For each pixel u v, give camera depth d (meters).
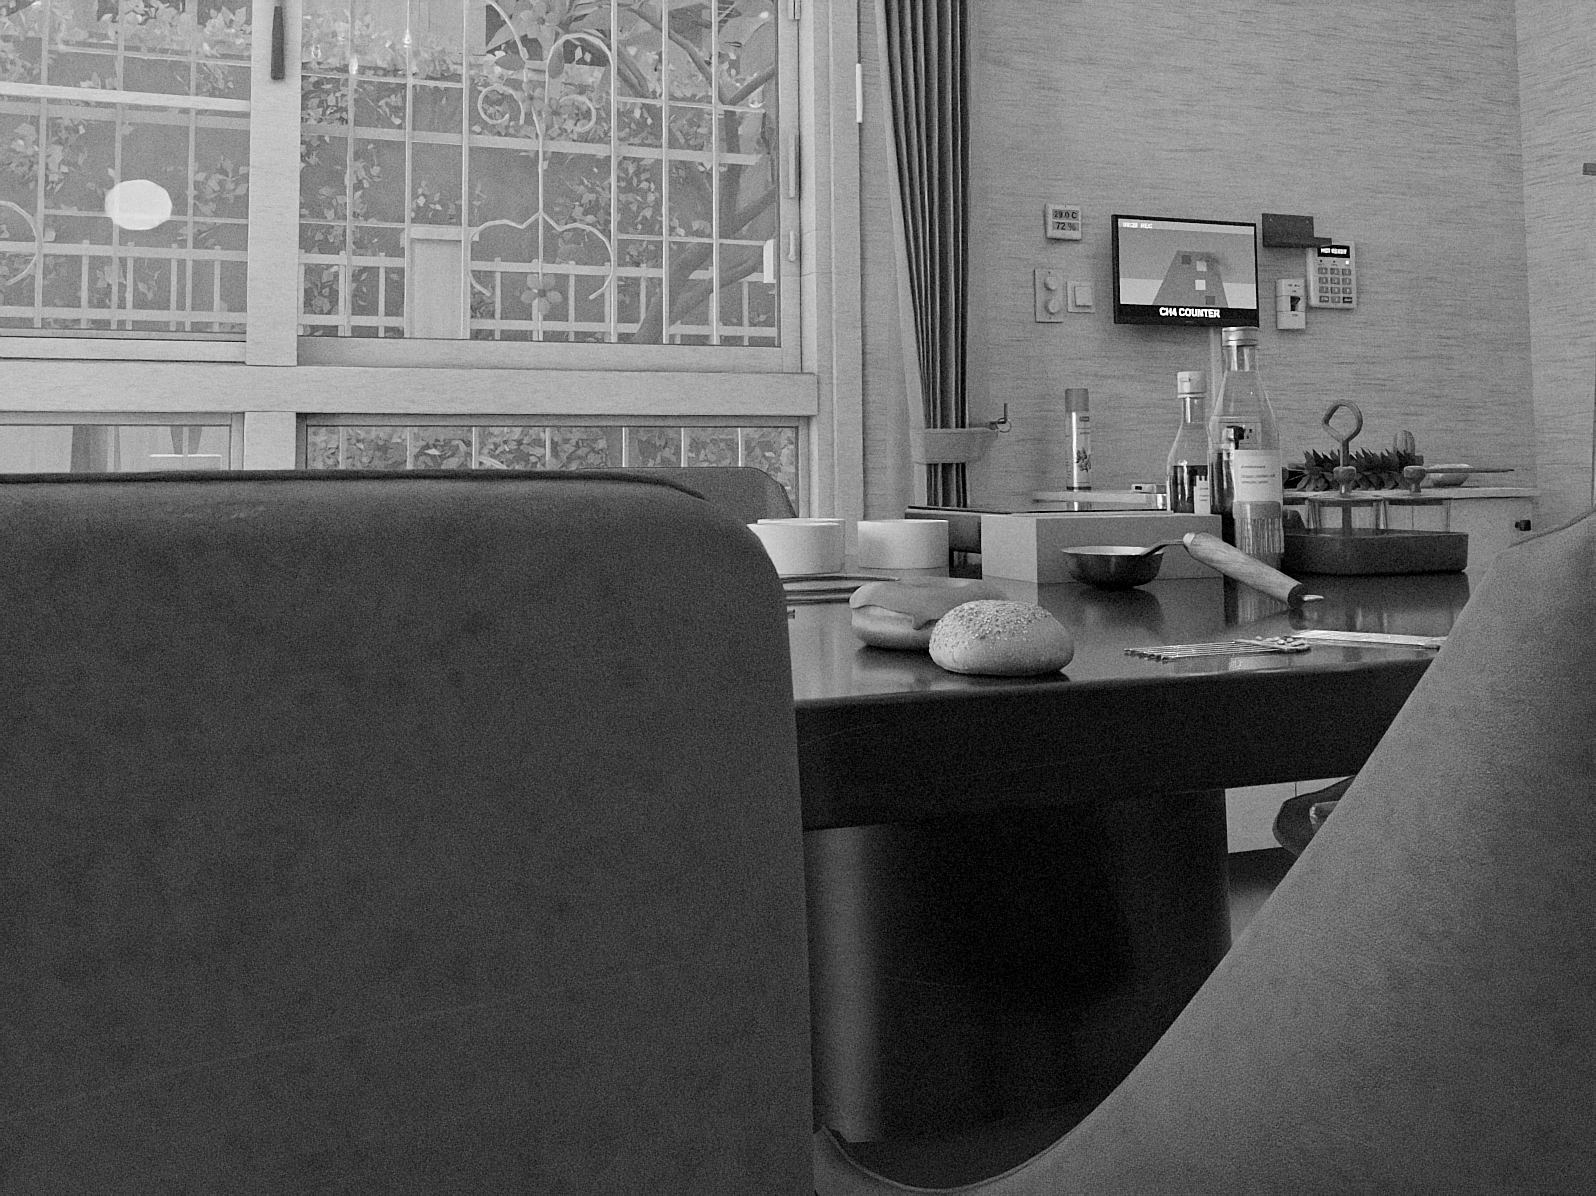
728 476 2.350
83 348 2.694
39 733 0.297
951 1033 1.100
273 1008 0.315
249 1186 0.316
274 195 2.813
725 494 2.339
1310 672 0.818
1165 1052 0.573
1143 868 1.136
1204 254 3.490
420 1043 0.327
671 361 3.163
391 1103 0.326
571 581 0.334
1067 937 1.108
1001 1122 0.959
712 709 0.356
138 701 0.303
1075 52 3.480
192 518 0.306
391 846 0.322
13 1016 0.298
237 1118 0.314
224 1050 0.312
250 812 0.311
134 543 0.301
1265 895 3.001
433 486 0.329
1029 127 3.421
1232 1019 0.549
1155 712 0.780
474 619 0.326
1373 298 3.742
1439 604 1.165
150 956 0.306
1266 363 3.610
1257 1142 0.534
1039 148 3.426
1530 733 0.477
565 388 2.987
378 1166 0.325
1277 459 1.488
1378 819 0.511
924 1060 1.103
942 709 0.736
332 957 0.319
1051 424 3.385
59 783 0.299
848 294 3.215
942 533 1.629
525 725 0.332
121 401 2.695
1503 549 3.283
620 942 0.346
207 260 2.786
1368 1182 0.504
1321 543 1.477
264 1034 0.315
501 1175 0.337
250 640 0.309
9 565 0.293
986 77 3.390
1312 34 3.734
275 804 0.313
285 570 0.311
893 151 3.061
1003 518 1.466
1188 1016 0.568
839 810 0.713
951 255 3.074
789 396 3.157
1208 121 3.601
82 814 0.300
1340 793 1.744
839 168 3.229
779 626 0.372
